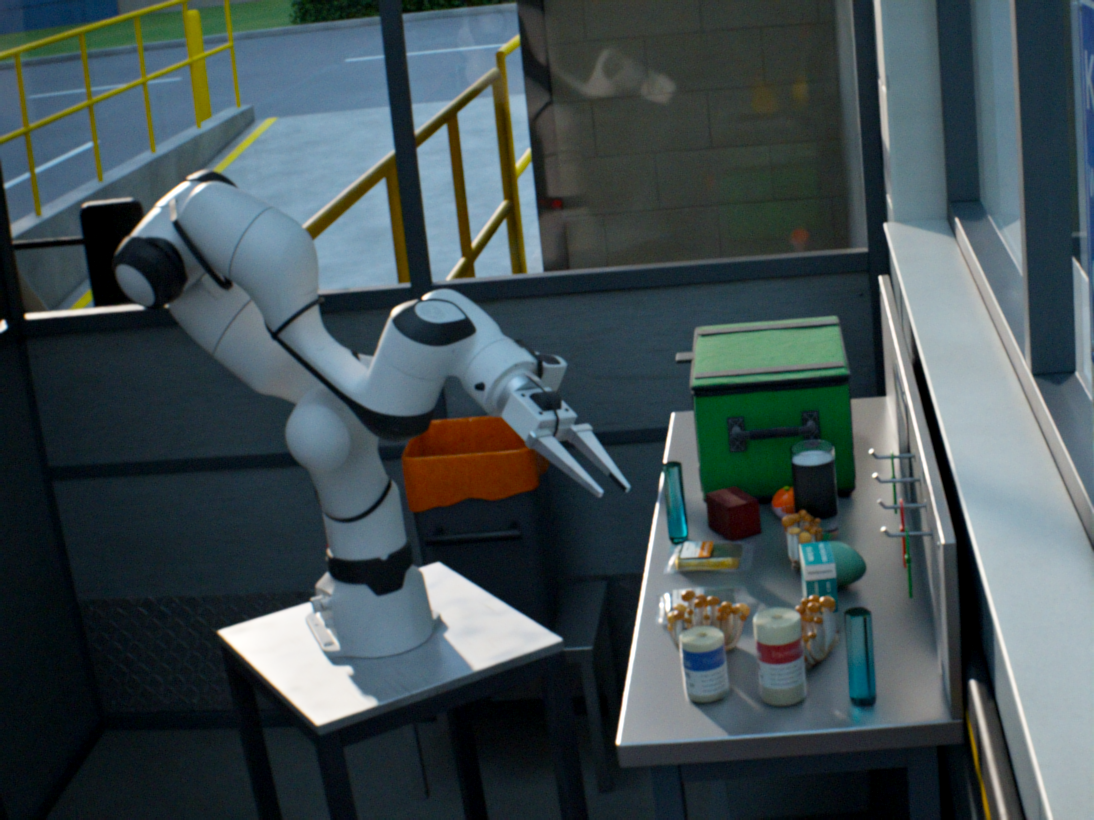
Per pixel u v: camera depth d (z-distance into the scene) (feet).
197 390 11.989
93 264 14.479
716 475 8.616
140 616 12.417
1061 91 6.897
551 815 11.297
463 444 11.783
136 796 11.630
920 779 6.583
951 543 6.229
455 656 7.815
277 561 12.339
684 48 22.192
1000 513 6.122
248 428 12.073
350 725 7.317
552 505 12.286
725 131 22.483
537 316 11.931
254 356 7.558
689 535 8.349
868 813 9.016
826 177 22.679
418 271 11.773
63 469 12.091
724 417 8.543
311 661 7.820
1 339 11.446
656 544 8.265
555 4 21.991
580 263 22.866
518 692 12.647
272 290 7.129
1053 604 5.369
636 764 6.420
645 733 6.467
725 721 6.525
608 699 12.438
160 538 12.269
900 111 10.611
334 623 7.846
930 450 7.159
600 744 11.463
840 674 6.842
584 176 22.573
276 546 12.308
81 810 11.425
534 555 11.259
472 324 7.257
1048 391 6.986
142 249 7.190
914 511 7.992
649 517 12.330
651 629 7.356
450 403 12.070
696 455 9.440
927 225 10.620
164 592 12.380
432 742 12.351
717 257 22.904
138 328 11.859
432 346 7.060
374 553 7.772
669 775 6.545
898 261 9.789
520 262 22.327
